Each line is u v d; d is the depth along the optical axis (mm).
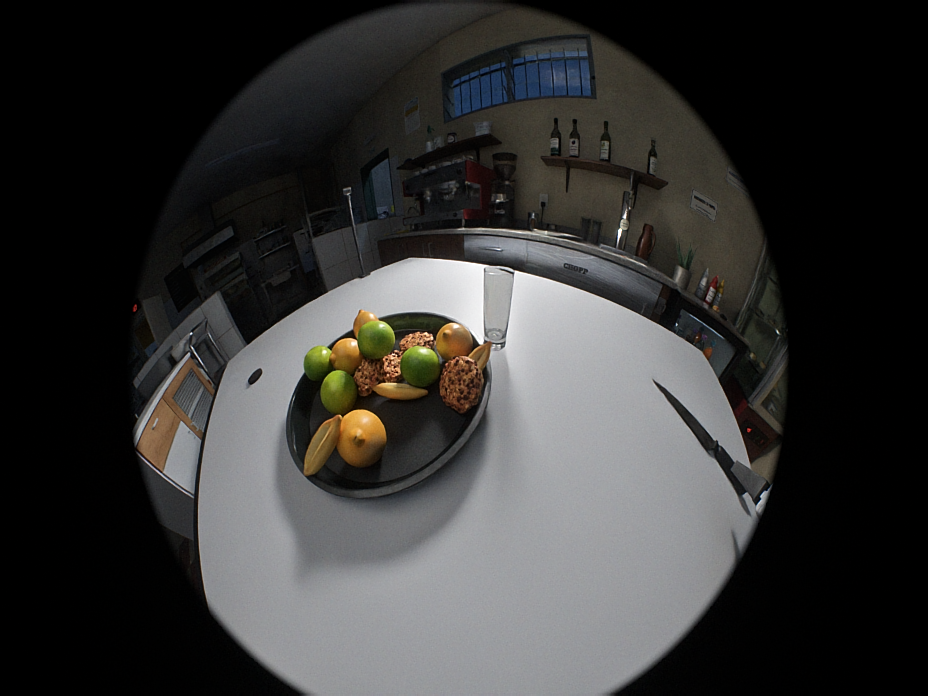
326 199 2824
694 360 278
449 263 889
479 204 1103
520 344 352
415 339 339
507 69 416
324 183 2535
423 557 126
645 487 132
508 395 265
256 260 2135
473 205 1133
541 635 61
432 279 691
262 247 2140
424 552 130
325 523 138
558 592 88
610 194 701
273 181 1629
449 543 137
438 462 164
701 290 451
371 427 169
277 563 85
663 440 165
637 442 178
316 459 138
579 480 165
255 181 1265
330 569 103
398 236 1388
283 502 142
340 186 2299
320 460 140
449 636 71
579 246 671
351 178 2031
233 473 143
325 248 1371
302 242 2390
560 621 67
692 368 257
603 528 120
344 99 778
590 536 119
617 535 109
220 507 93
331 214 1402
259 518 114
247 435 202
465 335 277
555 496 158
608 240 880
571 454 189
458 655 56
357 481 176
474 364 228
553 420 227
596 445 191
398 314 395
